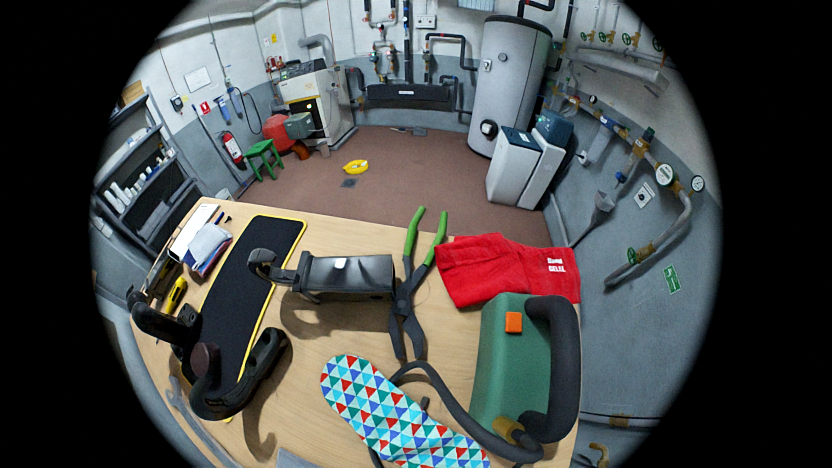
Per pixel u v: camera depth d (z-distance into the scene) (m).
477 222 1.476
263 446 0.103
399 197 1.665
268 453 0.097
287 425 0.134
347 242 0.313
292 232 0.324
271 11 0.928
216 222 0.347
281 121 1.957
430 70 1.936
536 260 0.272
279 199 1.725
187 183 1.018
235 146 1.610
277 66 1.578
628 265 0.478
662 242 0.303
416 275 0.267
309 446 0.120
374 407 0.157
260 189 1.872
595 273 0.777
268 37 1.241
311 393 0.168
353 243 0.312
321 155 2.236
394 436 0.134
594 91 0.683
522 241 1.351
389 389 0.171
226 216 0.368
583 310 0.802
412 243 0.297
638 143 0.387
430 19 1.312
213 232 0.290
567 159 1.158
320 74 1.519
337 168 2.005
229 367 0.164
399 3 1.214
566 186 1.188
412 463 0.114
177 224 1.115
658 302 0.302
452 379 0.185
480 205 1.596
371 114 2.645
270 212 0.367
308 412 0.151
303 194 1.748
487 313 0.202
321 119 1.908
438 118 2.500
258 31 1.127
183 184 1.008
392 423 0.147
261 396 0.152
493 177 1.505
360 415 0.153
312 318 0.233
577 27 0.549
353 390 0.174
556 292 0.236
